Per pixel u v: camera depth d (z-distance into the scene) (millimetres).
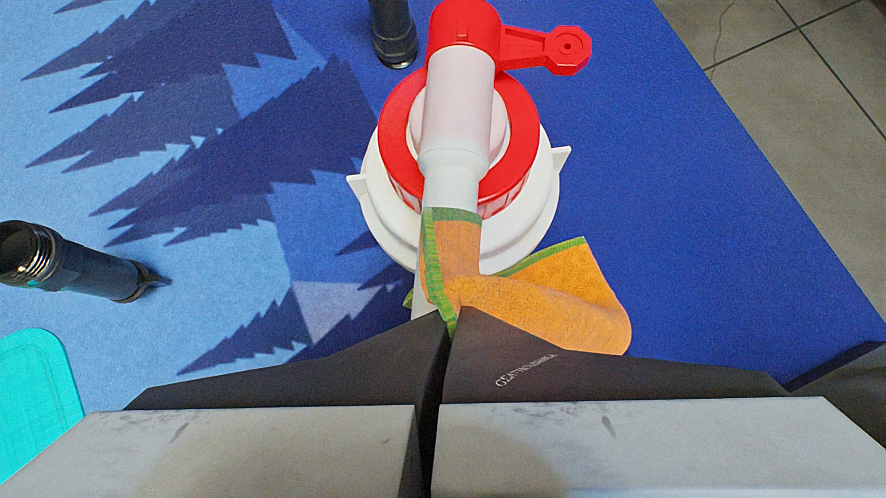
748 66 1104
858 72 1086
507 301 120
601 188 265
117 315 262
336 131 282
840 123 1058
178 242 270
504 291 118
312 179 276
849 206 1012
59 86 300
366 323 254
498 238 220
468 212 152
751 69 1102
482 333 79
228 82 295
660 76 280
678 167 266
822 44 1108
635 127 273
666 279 251
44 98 299
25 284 185
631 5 293
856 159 1036
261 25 304
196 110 291
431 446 58
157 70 299
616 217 261
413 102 191
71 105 297
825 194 1021
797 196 1023
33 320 264
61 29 311
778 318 243
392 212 225
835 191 1021
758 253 252
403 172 194
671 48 284
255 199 274
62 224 277
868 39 1105
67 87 300
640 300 249
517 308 124
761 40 1119
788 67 1098
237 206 274
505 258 239
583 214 262
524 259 245
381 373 59
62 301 266
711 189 262
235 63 298
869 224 1000
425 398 54
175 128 289
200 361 253
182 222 273
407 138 203
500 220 222
